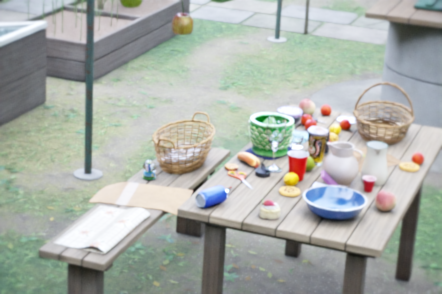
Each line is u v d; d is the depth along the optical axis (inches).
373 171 178.57
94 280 180.66
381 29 409.13
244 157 185.07
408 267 212.64
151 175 207.96
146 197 199.94
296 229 161.40
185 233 228.06
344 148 178.99
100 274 181.37
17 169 257.22
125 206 195.97
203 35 385.83
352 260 163.07
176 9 379.63
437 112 289.29
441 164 276.15
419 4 293.33
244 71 345.83
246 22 407.52
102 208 194.19
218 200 167.22
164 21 371.19
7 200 239.89
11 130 282.28
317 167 185.98
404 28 290.94
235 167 182.24
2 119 284.89
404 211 171.42
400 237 211.37
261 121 192.87
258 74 343.87
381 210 169.33
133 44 349.97
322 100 321.31
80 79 325.22
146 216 191.00
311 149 185.63
